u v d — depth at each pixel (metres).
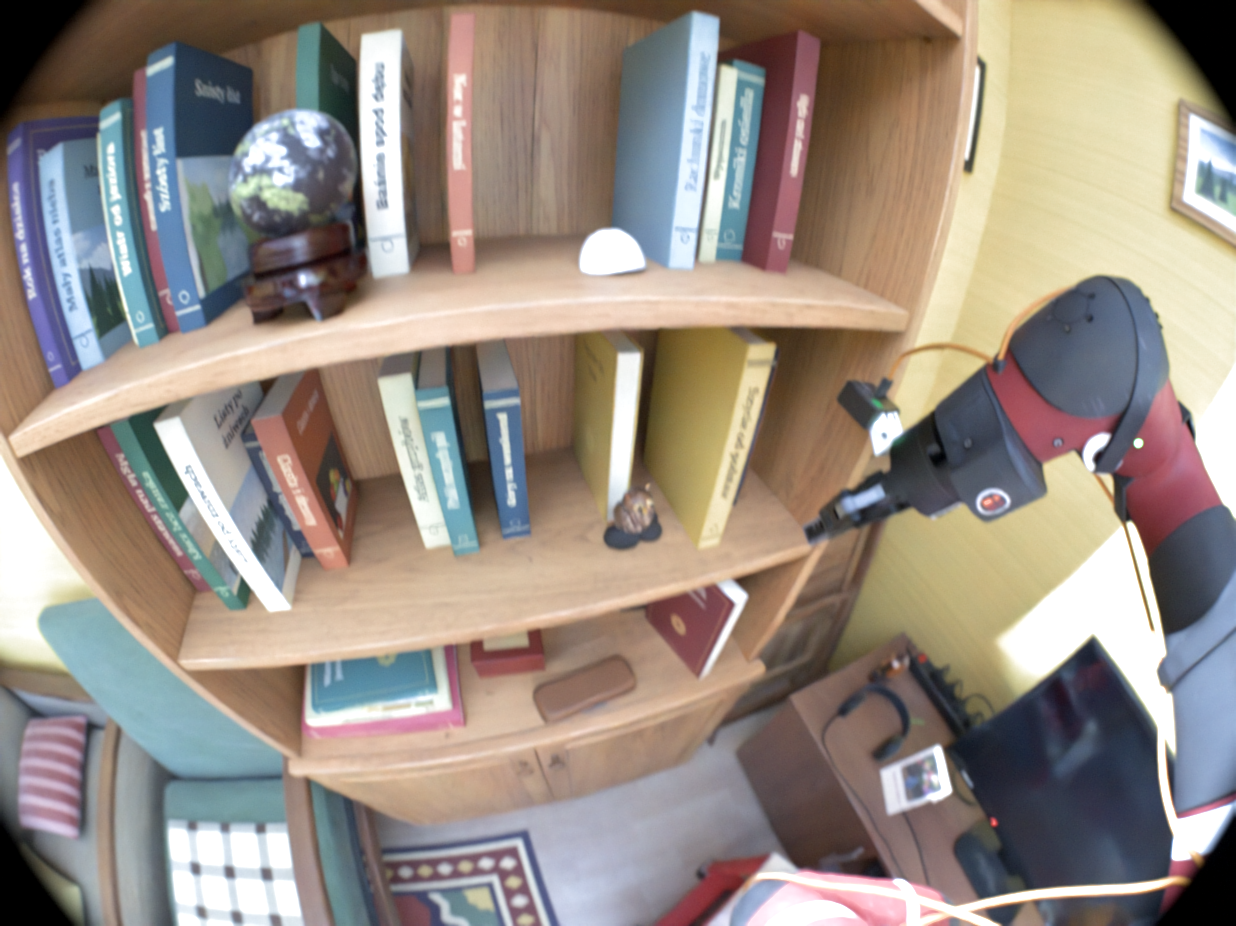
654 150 0.289
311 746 0.487
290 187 0.151
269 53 0.199
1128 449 0.144
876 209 0.319
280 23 0.168
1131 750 0.239
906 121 0.248
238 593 0.345
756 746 0.998
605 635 0.723
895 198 0.294
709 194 0.315
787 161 0.285
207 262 0.206
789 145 0.276
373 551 0.444
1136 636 0.379
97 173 0.120
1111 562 0.457
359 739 0.518
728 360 0.365
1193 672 0.071
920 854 0.503
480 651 0.615
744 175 0.321
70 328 0.150
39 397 0.134
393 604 0.394
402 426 0.361
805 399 0.481
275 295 0.177
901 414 0.886
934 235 0.271
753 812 1.008
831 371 0.432
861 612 1.188
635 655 0.695
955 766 0.598
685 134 0.248
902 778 0.620
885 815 0.594
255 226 0.162
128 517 0.255
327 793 0.647
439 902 0.726
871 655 0.914
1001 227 0.579
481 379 0.380
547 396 0.565
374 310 0.215
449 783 0.625
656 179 0.298
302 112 0.141
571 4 0.265
